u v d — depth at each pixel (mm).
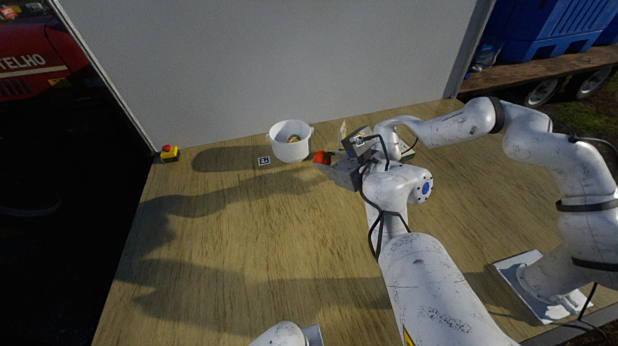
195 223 941
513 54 2396
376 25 1136
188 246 870
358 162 551
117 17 866
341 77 1268
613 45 2692
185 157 1241
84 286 1541
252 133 1351
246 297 735
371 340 644
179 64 1021
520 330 646
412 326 209
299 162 1176
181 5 892
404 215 420
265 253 837
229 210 980
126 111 1075
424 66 1363
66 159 1650
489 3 1209
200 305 724
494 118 569
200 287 763
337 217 934
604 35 2648
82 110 1801
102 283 1557
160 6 877
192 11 912
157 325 691
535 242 826
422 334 198
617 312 669
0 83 1523
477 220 898
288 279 770
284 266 801
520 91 2619
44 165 1546
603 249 457
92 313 1431
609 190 476
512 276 736
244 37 1019
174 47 975
